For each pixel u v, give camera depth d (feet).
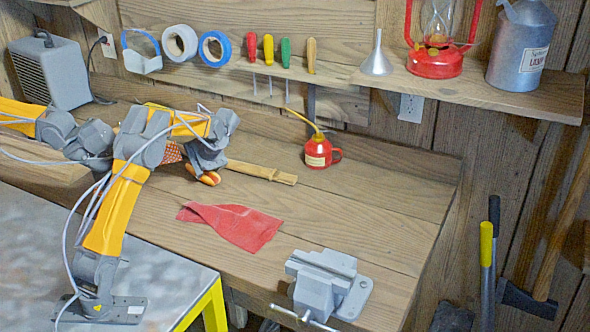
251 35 4.831
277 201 4.565
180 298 3.582
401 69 3.940
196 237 4.177
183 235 4.203
